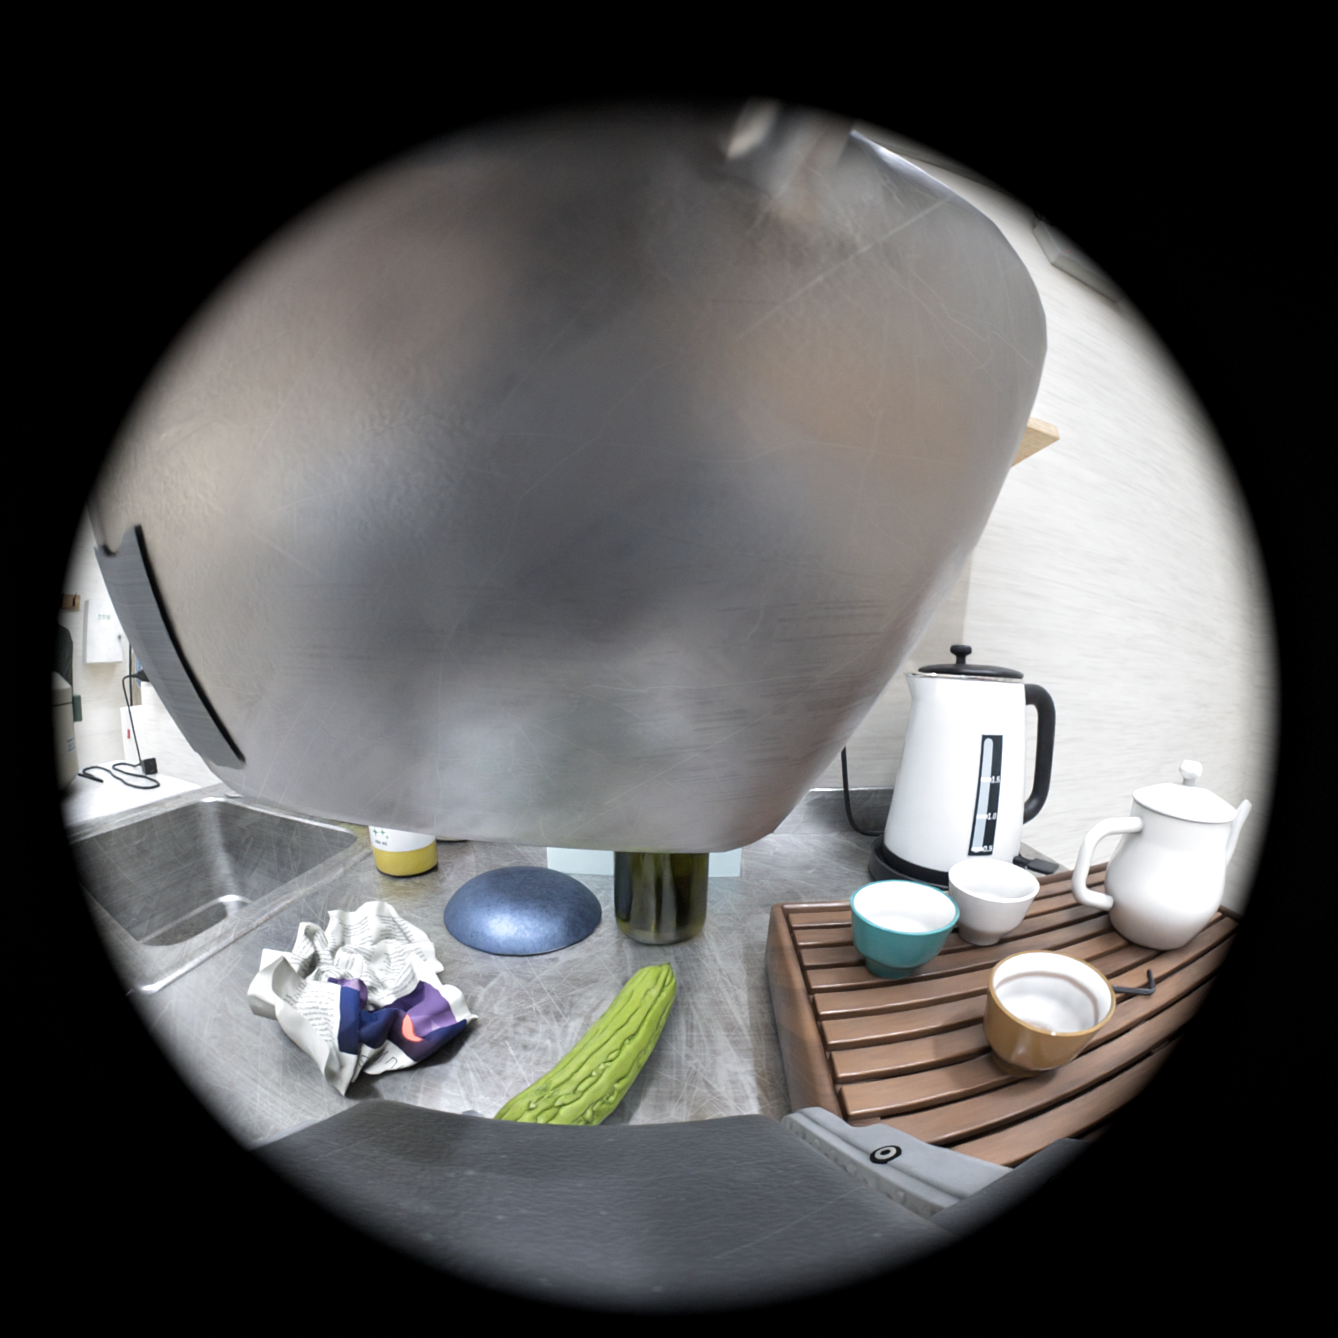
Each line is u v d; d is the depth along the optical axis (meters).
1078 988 0.122
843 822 0.563
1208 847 0.126
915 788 0.392
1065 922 0.213
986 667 0.355
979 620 0.546
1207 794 0.141
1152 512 0.501
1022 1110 0.091
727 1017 0.239
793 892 0.408
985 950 0.209
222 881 0.478
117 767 0.499
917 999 0.181
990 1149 0.080
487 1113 0.150
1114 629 0.531
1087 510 0.516
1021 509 0.526
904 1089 0.124
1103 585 0.526
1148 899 0.152
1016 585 0.538
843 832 0.564
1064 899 0.241
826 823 0.564
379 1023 0.165
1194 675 0.522
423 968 0.238
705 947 0.321
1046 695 0.387
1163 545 0.506
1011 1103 0.097
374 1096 0.139
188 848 0.425
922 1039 0.151
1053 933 0.205
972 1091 0.114
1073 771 0.555
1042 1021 0.129
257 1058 0.128
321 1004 0.153
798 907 0.292
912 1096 0.119
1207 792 0.144
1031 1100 0.094
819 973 0.217
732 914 0.371
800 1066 0.161
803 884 0.424
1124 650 0.532
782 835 0.563
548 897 0.340
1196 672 0.521
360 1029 0.156
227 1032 0.133
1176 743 0.537
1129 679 0.536
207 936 0.203
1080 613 0.534
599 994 0.260
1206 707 0.524
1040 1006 0.135
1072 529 0.522
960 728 0.358
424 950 0.260
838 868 0.456
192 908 0.403
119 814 0.325
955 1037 0.147
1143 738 0.542
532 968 0.282
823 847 0.517
